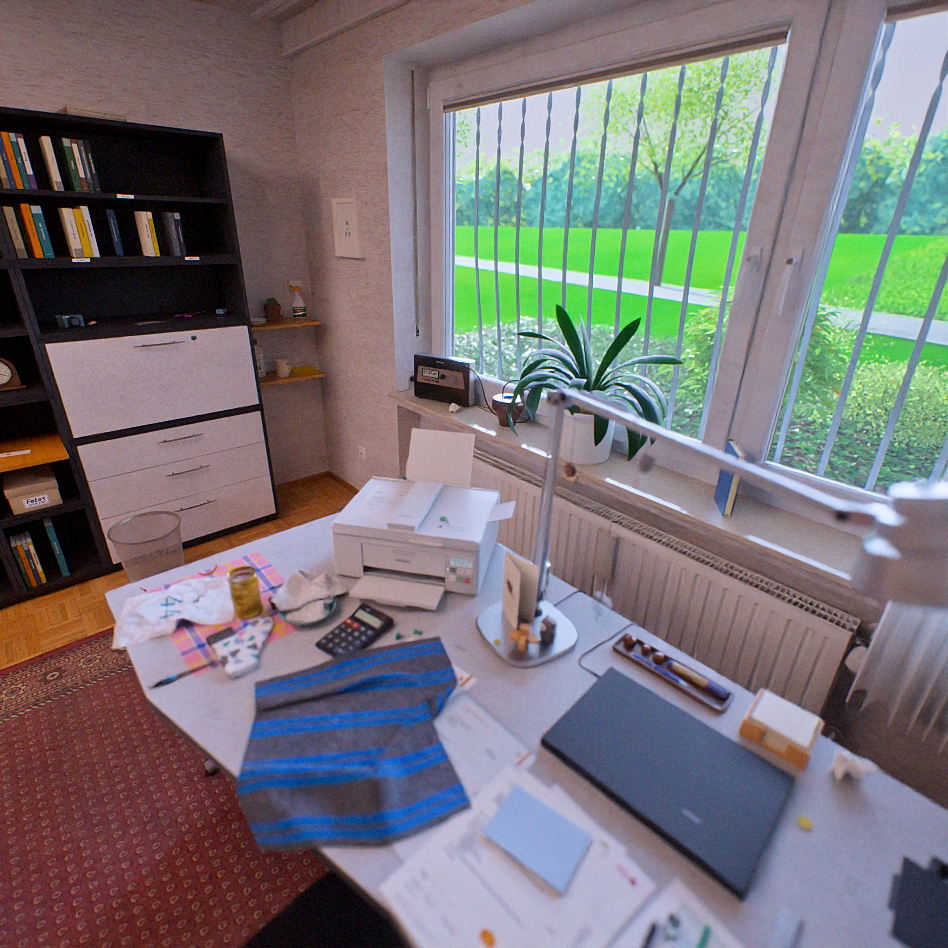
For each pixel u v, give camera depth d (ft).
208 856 5.031
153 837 5.174
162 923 4.544
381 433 10.411
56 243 8.096
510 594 4.339
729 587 5.706
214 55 8.686
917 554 1.848
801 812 3.063
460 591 4.771
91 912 4.604
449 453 5.603
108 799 5.503
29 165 6.808
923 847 2.902
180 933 4.483
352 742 3.392
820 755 3.402
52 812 5.370
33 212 6.983
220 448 9.516
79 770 5.784
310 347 11.418
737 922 2.566
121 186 8.388
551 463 3.890
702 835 2.857
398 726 3.505
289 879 4.870
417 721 3.482
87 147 7.113
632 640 4.194
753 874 2.690
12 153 6.676
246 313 9.064
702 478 6.483
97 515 8.554
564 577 7.637
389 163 8.132
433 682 3.854
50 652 7.342
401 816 2.966
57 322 7.694
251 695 3.731
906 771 5.333
